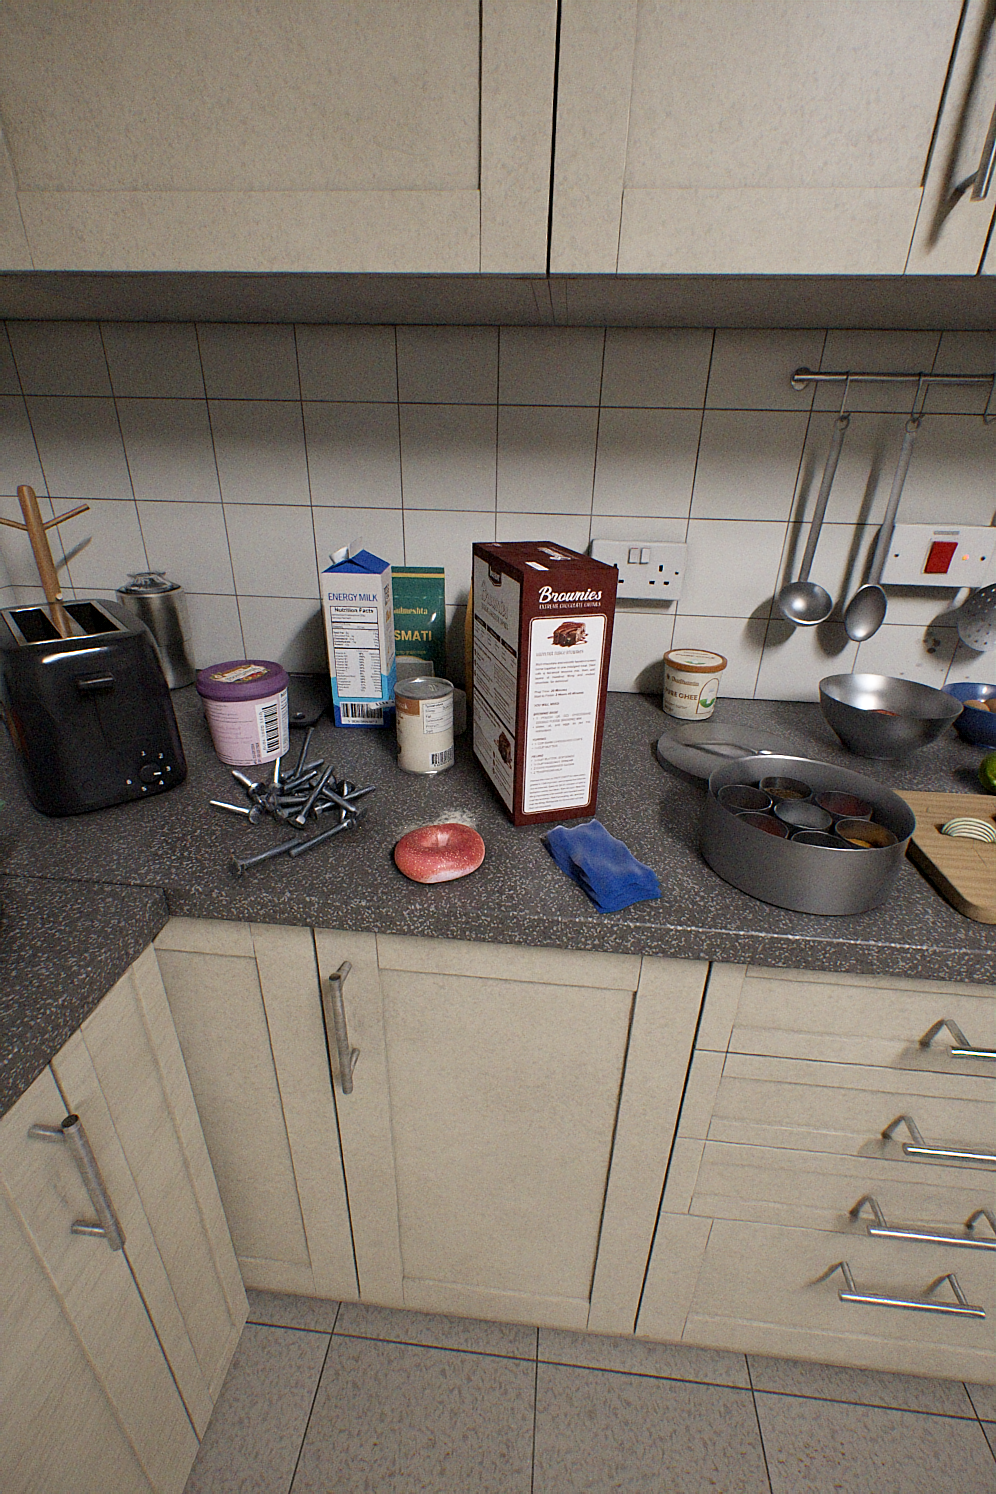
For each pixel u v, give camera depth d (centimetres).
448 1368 102.3
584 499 102.0
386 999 71.3
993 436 93.2
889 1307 78.4
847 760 92.0
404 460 102.1
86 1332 59.7
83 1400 60.8
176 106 62.0
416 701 80.9
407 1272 94.1
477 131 60.7
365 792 76.3
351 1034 73.3
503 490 102.6
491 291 72.0
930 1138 72.3
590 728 71.4
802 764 74.9
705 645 109.9
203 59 60.4
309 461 103.5
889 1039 66.8
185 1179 76.6
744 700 112.6
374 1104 78.0
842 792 72.0
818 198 59.9
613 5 55.8
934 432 93.7
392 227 63.9
